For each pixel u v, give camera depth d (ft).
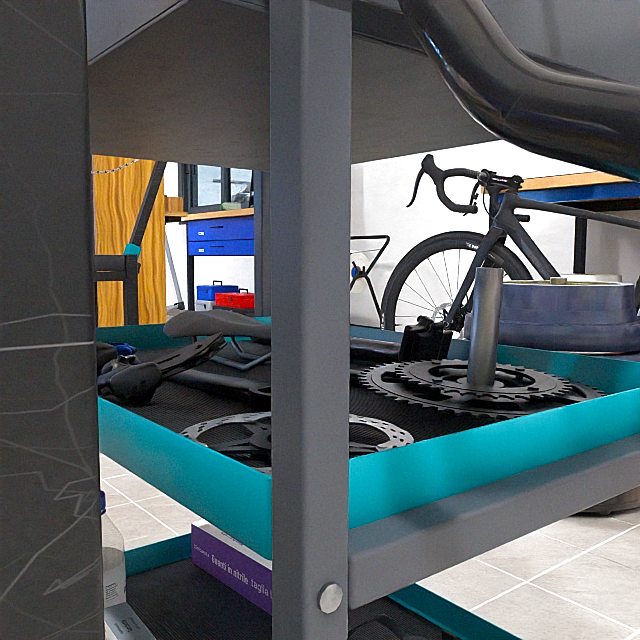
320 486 0.877
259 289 3.458
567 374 2.166
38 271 0.417
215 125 2.046
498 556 4.376
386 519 1.057
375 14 1.250
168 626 2.653
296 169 0.833
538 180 8.165
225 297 14.736
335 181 0.853
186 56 1.341
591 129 0.571
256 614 2.744
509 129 0.643
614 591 3.922
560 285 5.075
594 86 0.581
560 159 0.623
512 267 7.693
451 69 0.688
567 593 3.897
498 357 2.377
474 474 1.217
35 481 0.426
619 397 1.529
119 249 9.075
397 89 1.601
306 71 0.813
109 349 2.414
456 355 2.529
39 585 0.432
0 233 0.402
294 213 0.842
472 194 8.752
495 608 3.729
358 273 12.510
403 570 0.991
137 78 1.508
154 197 7.164
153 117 1.931
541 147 0.625
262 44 1.264
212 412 1.817
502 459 1.267
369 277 12.904
